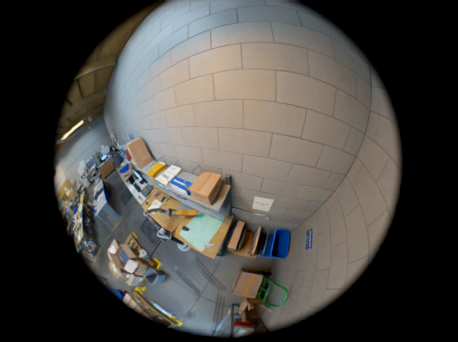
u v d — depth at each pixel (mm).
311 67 248
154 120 951
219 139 785
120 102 1075
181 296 527
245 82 474
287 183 771
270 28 169
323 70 215
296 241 931
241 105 573
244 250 1478
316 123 431
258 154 731
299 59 254
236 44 320
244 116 608
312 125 451
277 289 480
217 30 256
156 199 1667
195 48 380
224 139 768
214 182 810
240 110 595
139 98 831
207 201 751
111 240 929
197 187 771
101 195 1394
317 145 498
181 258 1342
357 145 298
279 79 388
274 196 919
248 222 1496
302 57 235
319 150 506
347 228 244
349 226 233
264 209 1102
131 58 419
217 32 269
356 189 290
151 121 984
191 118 764
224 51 371
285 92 421
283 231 1257
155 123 974
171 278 866
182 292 628
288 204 911
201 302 489
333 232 380
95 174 1752
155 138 1143
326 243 389
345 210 350
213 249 1010
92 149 2713
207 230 1248
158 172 1129
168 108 781
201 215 1457
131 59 432
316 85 302
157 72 560
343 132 344
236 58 388
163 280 755
